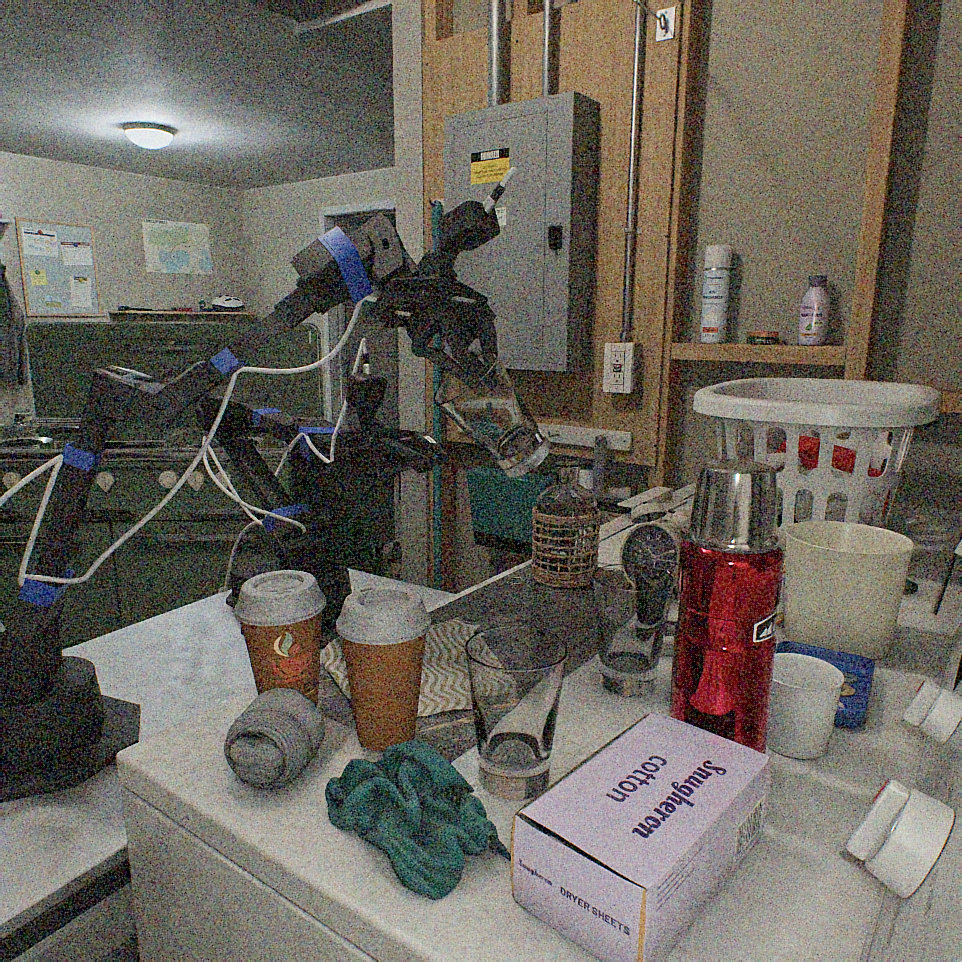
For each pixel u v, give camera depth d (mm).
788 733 601
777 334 1587
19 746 786
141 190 5428
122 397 750
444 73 1921
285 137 4289
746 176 1612
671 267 1668
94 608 2137
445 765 539
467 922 439
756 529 517
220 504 2091
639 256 1695
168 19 2604
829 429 1017
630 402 1769
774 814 537
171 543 2108
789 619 823
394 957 434
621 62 1645
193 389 769
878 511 1078
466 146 1779
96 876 672
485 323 772
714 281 1625
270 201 5891
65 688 818
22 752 788
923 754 576
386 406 7351
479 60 1854
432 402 2131
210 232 5916
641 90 1629
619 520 1324
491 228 731
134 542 2102
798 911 448
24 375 4827
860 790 564
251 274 6176
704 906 447
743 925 438
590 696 704
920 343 1473
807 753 601
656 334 1702
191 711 930
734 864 476
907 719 541
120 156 4812
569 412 1871
